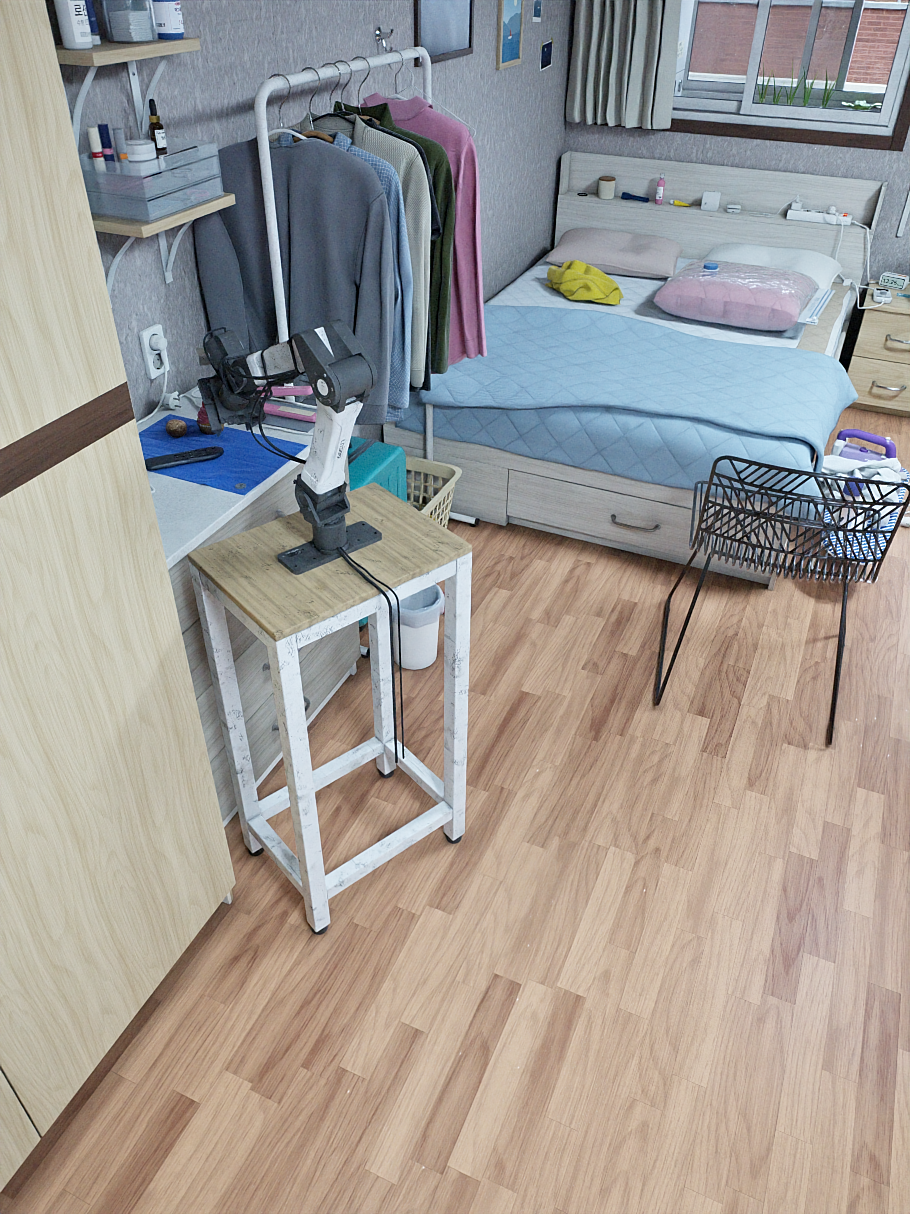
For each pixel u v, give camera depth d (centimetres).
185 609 185.3
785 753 251.9
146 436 215.0
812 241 422.4
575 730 258.3
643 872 219.8
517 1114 174.9
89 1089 177.8
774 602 308.2
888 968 200.2
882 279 419.9
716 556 315.3
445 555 172.0
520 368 325.9
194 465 203.8
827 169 415.4
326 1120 173.6
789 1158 169.1
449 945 203.6
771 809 235.9
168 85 206.1
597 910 211.2
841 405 342.0
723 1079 180.6
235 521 193.7
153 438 214.2
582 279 391.6
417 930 206.6
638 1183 165.5
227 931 205.9
